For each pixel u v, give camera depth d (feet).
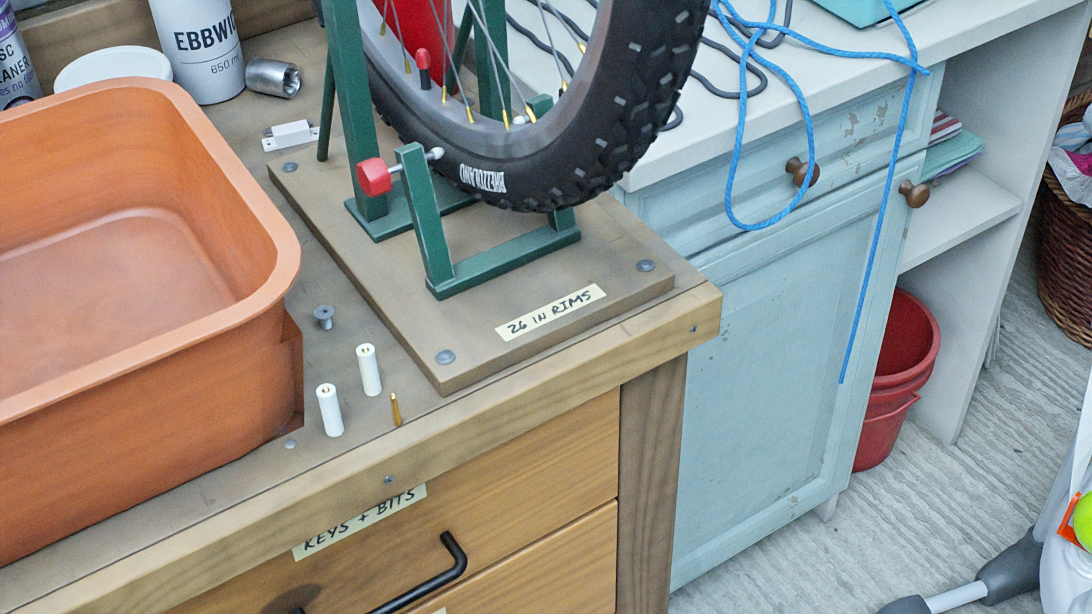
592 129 2.168
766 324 4.490
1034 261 7.500
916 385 5.777
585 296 2.923
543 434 3.060
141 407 2.342
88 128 2.951
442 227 2.861
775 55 3.849
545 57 3.883
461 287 2.936
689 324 3.001
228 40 3.643
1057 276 6.810
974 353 5.930
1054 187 6.352
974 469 6.274
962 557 5.865
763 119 3.628
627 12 1.905
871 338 5.017
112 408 2.298
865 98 3.986
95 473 2.398
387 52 3.115
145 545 2.480
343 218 3.187
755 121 3.612
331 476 2.603
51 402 2.141
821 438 5.358
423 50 2.940
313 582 2.887
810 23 3.996
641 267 2.992
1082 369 6.787
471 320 2.874
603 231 3.111
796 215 4.179
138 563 2.445
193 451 2.527
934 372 6.263
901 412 6.010
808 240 4.310
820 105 3.747
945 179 5.381
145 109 2.956
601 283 2.959
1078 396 6.634
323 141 3.278
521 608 3.523
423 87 3.002
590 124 2.165
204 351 2.335
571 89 2.257
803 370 4.860
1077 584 4.166
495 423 2.792
